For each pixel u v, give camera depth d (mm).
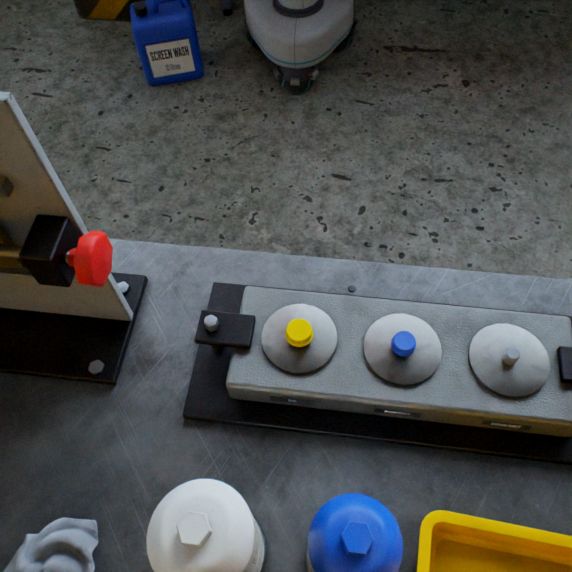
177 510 476
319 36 2027
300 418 651
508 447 626
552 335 646
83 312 718
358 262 772
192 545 452
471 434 634
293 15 2061
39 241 528
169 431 661
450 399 611
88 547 585
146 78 2255
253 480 629
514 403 607
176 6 2137
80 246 524
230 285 746
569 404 604
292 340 631
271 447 647
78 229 561
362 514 492
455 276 755
